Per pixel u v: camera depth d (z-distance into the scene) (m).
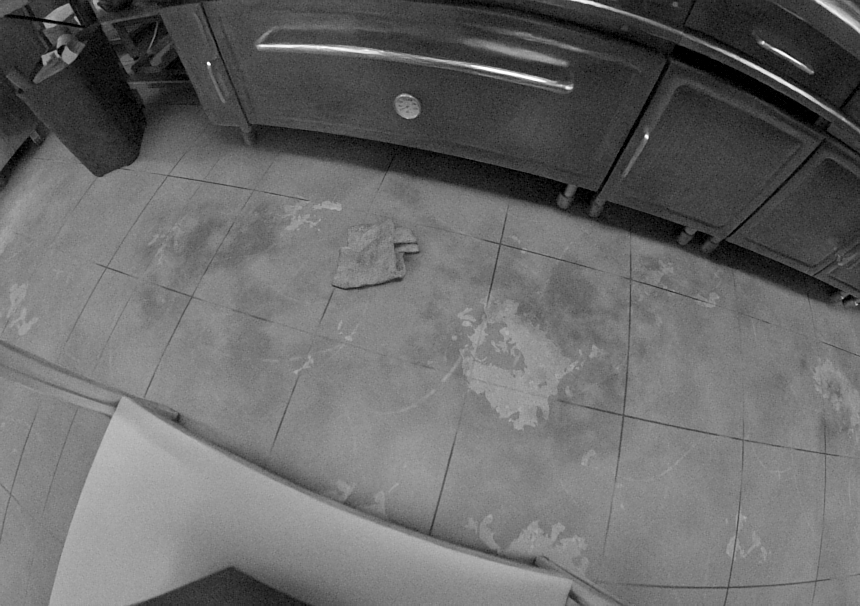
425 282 1.014
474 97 0.803
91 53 0.863
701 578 0.680
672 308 1.000
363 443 0.831
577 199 1.161
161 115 1.349
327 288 0.999
